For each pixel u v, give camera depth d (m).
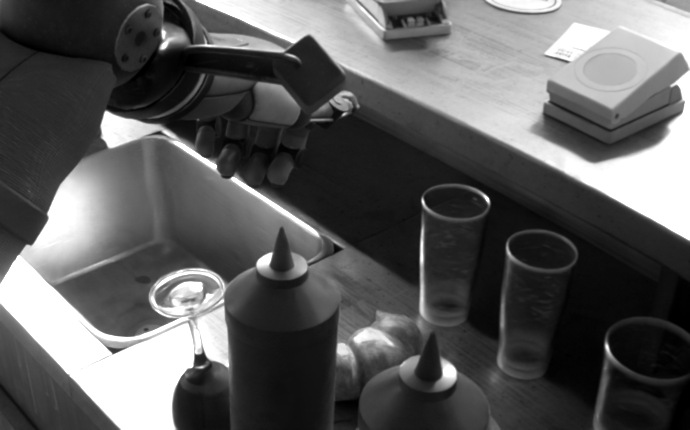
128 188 1.343
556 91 0.894
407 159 1.225
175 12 0.504
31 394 1.169
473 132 0.905
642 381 0.880
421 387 0.596
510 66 1.004
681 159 0.837
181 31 0.480
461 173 1.190
